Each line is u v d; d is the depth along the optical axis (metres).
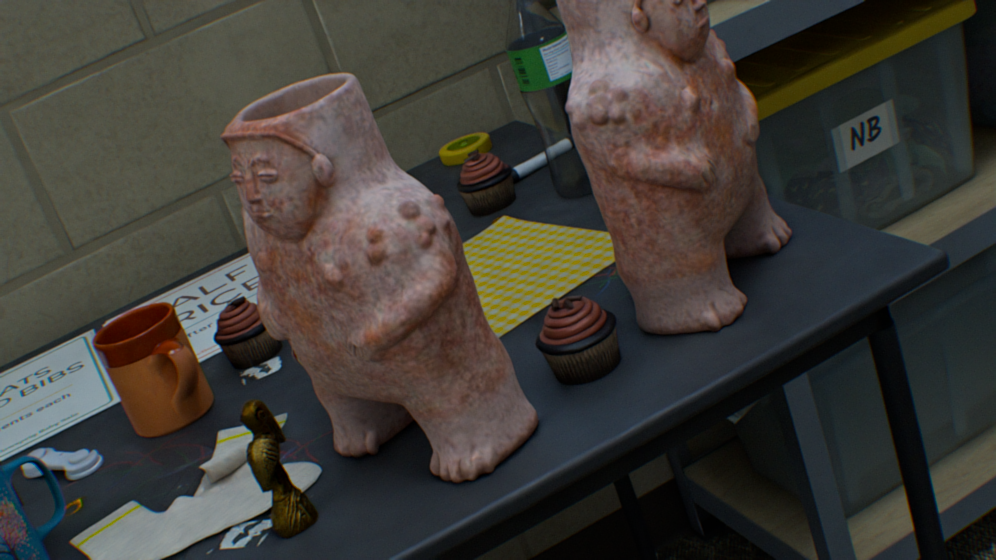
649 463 2.099
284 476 1.020
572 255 1.327
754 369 1.019
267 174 0.945
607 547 2.101
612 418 1.014
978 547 1.859
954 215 1.705
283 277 1.008
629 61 1.021
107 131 1.677
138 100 1.684
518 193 1.553
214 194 1.750
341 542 0.985
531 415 1.032
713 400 1.011
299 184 0.946
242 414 1.003
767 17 1.490
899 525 1.779
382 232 0.943
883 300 1.052
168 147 1.712
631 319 1.156
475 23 1.828
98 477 1.239
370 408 1.083
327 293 0.977
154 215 1.726
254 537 1.036
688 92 1.028
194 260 1.758
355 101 0.966
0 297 1.674
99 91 1.662
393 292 0.952
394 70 1.801
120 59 1.665
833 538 1.698
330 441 1.143
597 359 1.071
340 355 1.006
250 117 1.005
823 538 1.697
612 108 1.004
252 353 1.345
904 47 1.641
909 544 1.758
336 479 1.077
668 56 1.030
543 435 1.027
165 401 1.258
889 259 1.088
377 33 1.780
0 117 1.624
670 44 1.025
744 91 1.133
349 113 0.960
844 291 1.066
